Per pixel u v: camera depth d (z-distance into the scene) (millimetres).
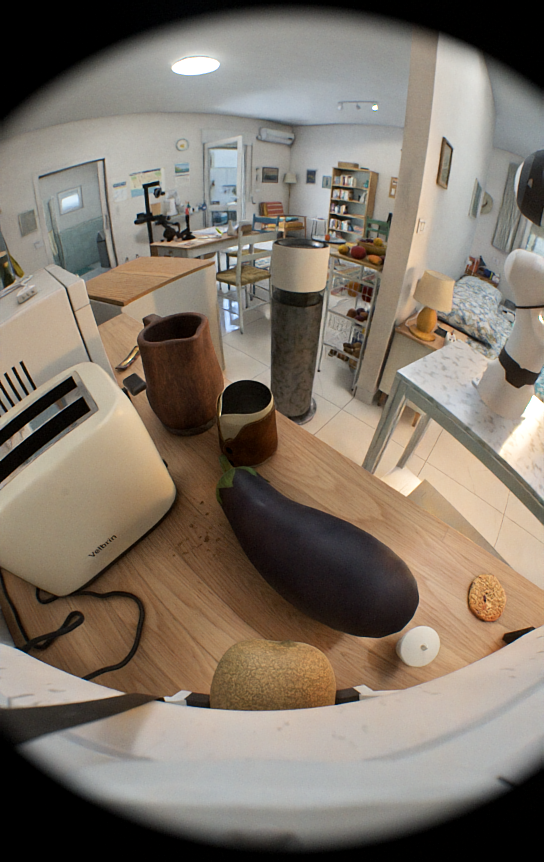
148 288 1110
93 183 3477
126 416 247
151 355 339
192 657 241
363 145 3186
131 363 589
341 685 226
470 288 1909
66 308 300
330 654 254
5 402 273
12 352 255
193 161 2977
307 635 271
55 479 190
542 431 547
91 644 222
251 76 1299
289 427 483
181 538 344
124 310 1044
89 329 352
